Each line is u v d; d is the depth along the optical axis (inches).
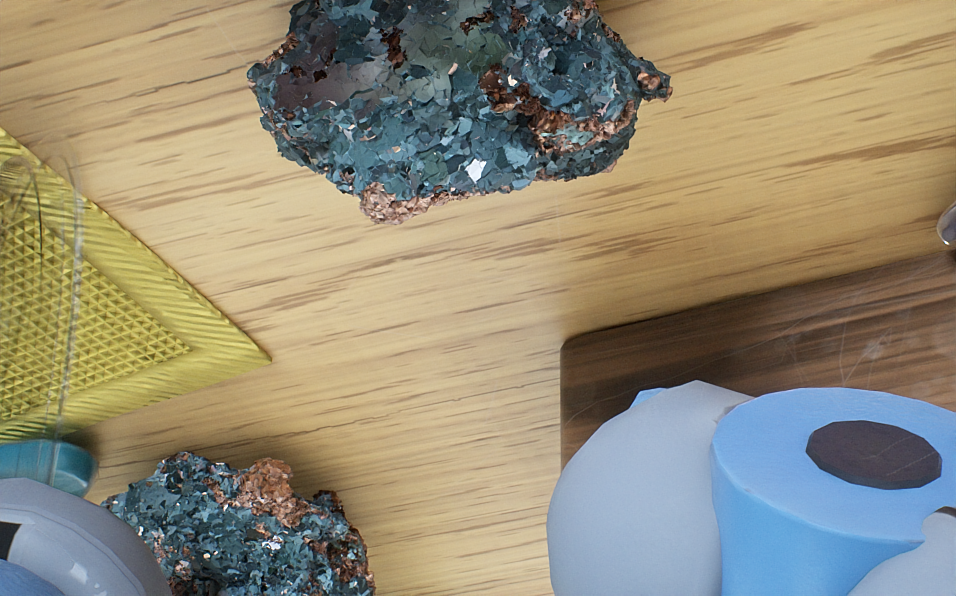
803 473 4.61
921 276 13.04
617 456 4.85
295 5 11.02
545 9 10.40
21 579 4.96
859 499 4.51
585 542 4.80
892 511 4.46
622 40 11.10
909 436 4.81
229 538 14.88
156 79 11.85
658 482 4.75
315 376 14.40
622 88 10.43
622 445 4.87
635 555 4.71
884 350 12.77
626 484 4.79
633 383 13.41
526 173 10.21
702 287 13.53
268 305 13.69
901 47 11.63
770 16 11.42
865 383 12.66
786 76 11.83
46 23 11.47
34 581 4.98
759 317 13.35
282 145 10.79
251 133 12.24
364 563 15.35
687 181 12.62
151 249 13.19
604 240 13.11
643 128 12.21
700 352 13.36
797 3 11.34
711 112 12.09
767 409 4.94
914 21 11.46
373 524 16.12
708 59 11.71
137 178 12.59
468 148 10.28
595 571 4.78
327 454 15.26
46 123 12.17
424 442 15.12
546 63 10.25
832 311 13.14
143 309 13.64
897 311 12.93
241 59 11.71
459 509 15.93
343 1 10.56
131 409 14.65
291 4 11.34
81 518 5.26
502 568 16.72
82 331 13.85
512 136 10.27
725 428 4.81
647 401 5.05
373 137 10.32
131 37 11.56
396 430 14.98
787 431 4.82
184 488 14.81
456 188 10.29
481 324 13.88
